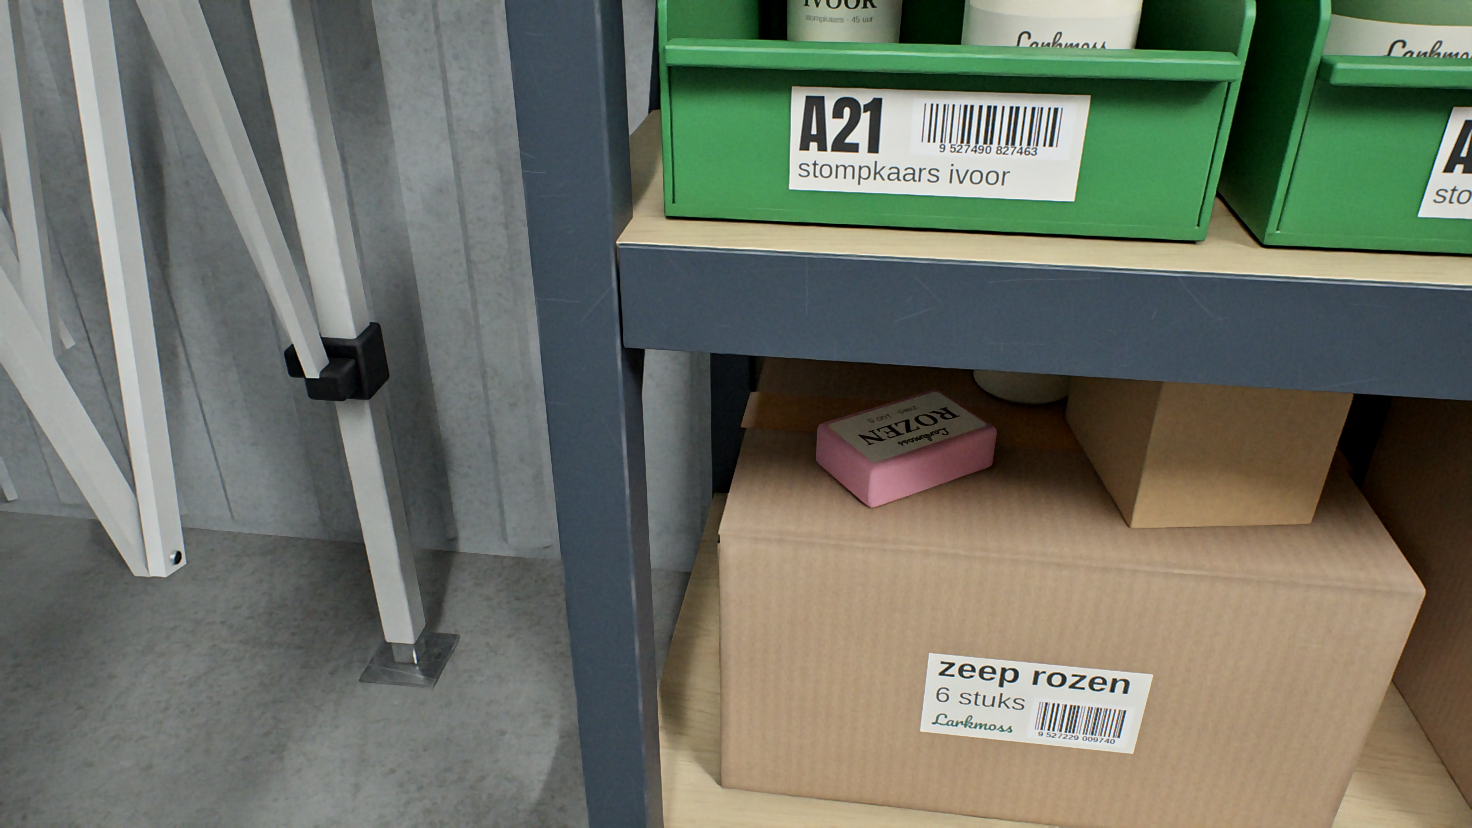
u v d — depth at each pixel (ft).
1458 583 2.228
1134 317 1.301
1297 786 1.965
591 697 1.748
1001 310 1.321
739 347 1.399
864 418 2.031
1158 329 1.304
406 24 2.760
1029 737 1.994
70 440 1.728
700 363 3.101
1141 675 1.886
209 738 2.879
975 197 1.353
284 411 3.427
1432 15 1.271
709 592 2.752
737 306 1.370
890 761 2.084
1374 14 1.304
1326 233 1.310
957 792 2.099
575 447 1.510
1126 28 1.358
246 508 3.627
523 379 3.216
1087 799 2.058
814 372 2.410
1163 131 1.281
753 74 1.318
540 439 3.336
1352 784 2.203
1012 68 1.234
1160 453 1.795
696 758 2.265
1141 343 1.316
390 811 2.667
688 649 2.563
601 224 1.339
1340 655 1.811
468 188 2.938
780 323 1.373
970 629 1.895
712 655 2.545
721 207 1.408
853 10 1.976
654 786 1.909
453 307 3.150
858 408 2.254
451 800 2.697
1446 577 2.273
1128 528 1.879
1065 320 1.316
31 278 2.622
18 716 2.951
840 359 1.386
